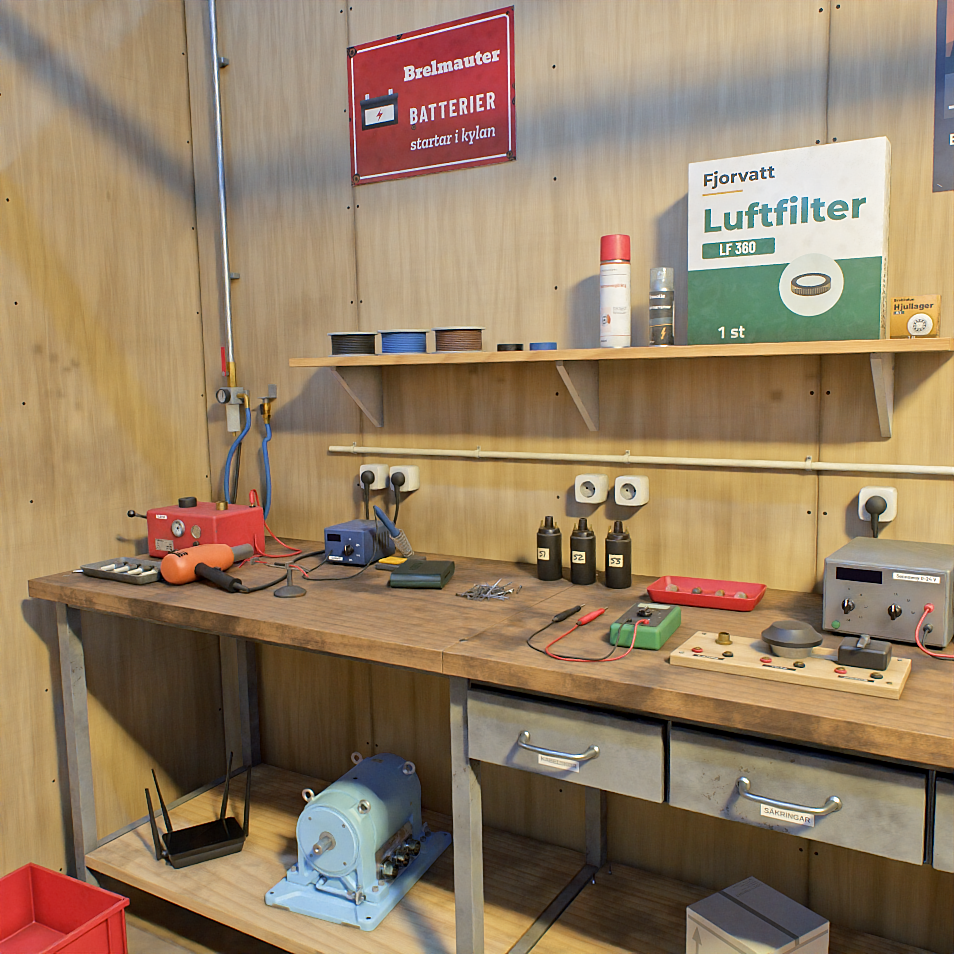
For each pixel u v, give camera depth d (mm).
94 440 2483
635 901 2046
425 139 2295
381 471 2446
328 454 2582
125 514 2579
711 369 1988
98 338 2479
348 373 2331
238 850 2288
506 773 2388
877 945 1875
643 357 1835
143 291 2597
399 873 2135
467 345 2126
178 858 2208
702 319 1854
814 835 1315
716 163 1805
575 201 2108
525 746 1506
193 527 2334
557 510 2223
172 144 2660
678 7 1938
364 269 2444
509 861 2223
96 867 2274
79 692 2261
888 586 1549
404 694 2537
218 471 2822
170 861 2255
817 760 1301
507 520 2300
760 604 1839
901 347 1588
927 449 1784
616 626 1576
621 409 2107
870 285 1685
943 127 1708
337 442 2560
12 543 2295
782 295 1768
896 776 1247
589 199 2090
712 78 1918
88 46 2414
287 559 2381
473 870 1668
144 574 2157
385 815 2102
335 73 2421
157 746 2712
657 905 2029
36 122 2299
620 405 2107
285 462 2672
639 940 1907
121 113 2509
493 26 2162
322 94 2451
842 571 1589
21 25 2255
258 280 2646
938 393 1763
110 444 2527
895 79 1741
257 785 2662
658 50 1970
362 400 2385
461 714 1636
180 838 2280
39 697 2377
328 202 2482
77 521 2449
